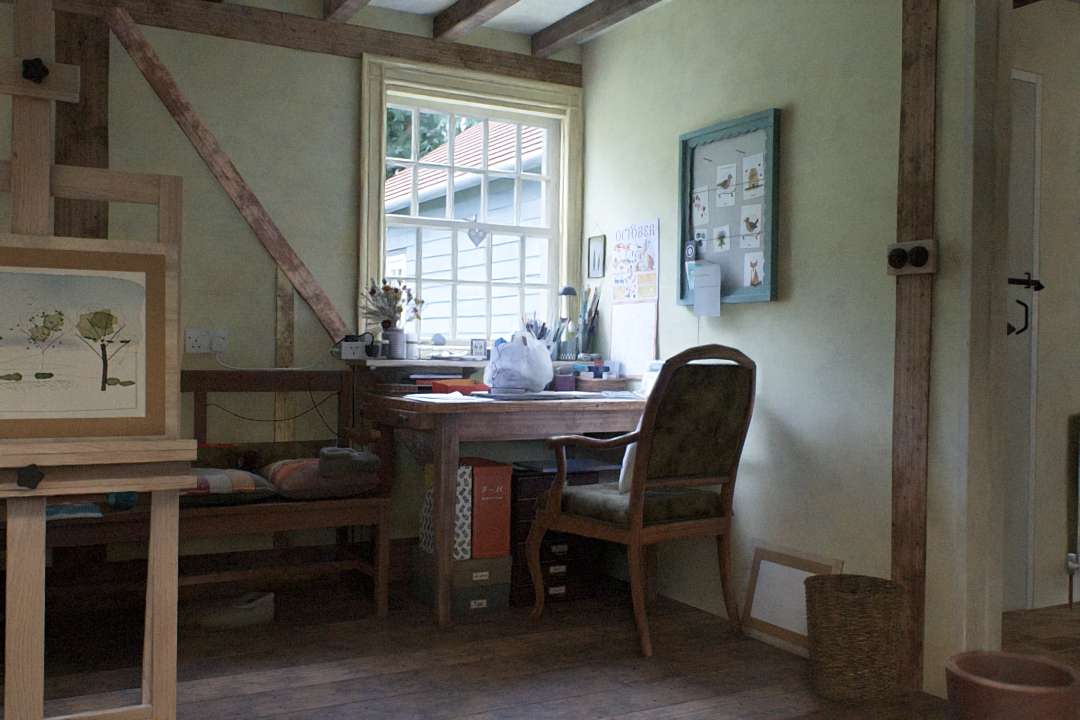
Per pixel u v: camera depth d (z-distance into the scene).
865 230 3.074
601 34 4.382
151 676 2.053
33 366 1.880
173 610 2.052
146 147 3.657
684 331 3.851
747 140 3.540
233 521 3.330
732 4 3.627
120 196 1.996
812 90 3.275
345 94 4.010
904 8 2.944
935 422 2.843
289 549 3.916
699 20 3.792
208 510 3.267
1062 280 3.888
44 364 1.889
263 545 3.877
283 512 3.409
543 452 4.463
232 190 3.791
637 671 3.006
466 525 3.607
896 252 2.908
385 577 3.576
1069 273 3.908
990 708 0.487
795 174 3.339
